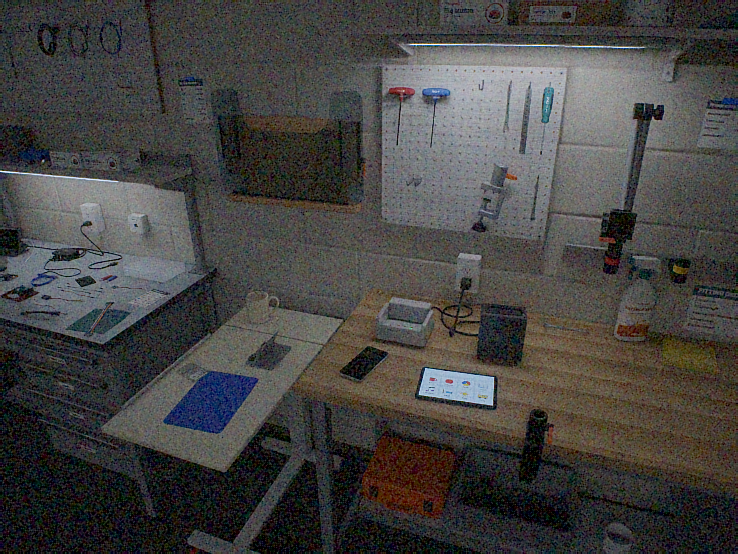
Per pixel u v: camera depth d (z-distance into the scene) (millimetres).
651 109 1178
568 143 1391
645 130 1209
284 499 2042
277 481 2012
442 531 1706
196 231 1925
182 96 1750
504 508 1776
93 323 1634
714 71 1201
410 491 1727
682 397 1238
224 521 1945
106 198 2081
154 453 1923
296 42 1533
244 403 1426
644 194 1373
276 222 1835
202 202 1914
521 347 1370
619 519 1723
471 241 1608
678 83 1237
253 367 1582
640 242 1430
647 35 1026
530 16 1116
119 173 1735
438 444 2009
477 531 1684
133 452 1775
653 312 1499
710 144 1266
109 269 2024
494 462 1857
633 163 1223
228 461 1228
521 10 1119
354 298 1855
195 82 1709
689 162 1301
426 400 1247
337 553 1644
